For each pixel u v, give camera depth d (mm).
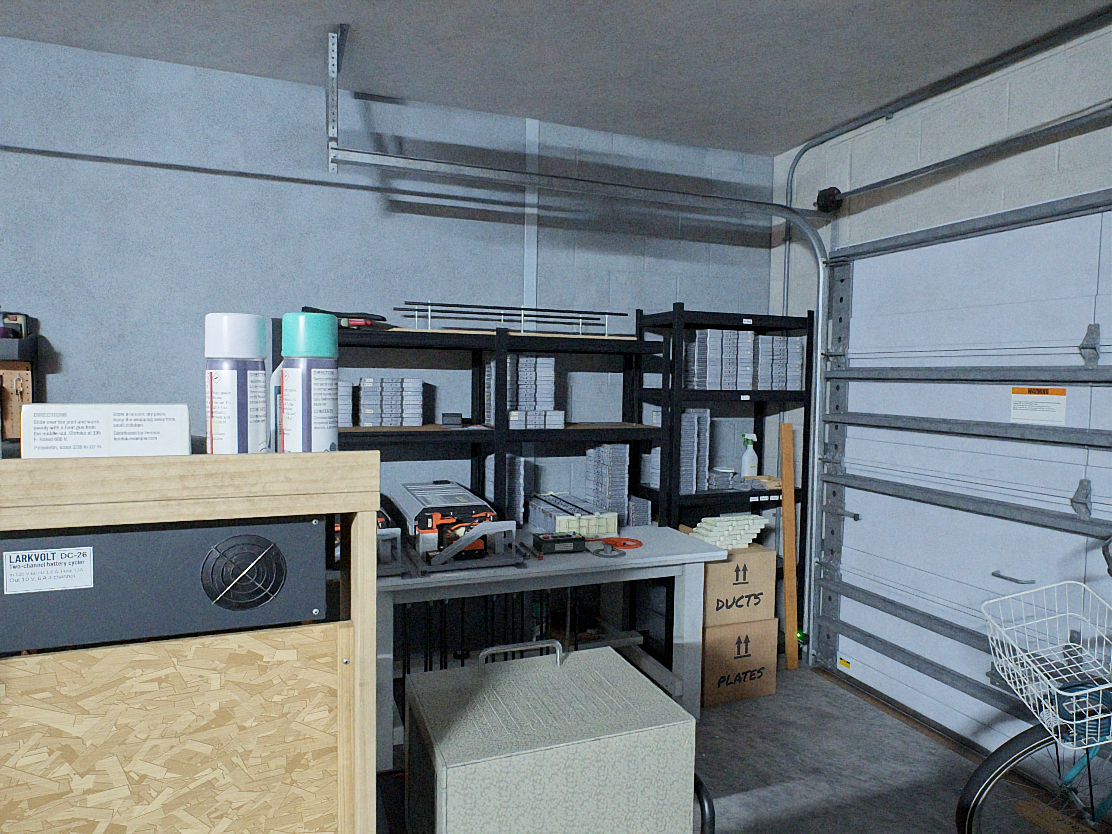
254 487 742
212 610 776
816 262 3533
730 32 2602
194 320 3025
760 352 3546
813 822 2356
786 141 3782
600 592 3757
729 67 2894
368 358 3297
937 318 2974
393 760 2691
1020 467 2644
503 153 3475
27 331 2755
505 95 3222
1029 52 2643
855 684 3402
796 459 3888
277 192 3114
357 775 808
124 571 743
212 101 3001
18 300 2795
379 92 3212
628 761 1015
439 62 2892
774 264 4053
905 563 3148
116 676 763
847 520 3471
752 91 3132
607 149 3677
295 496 757
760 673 3272
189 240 3000
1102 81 2430
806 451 3657
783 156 3975
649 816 1033
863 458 3359
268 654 819
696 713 3018
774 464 4063
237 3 2455
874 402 3303
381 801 1291
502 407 3044
